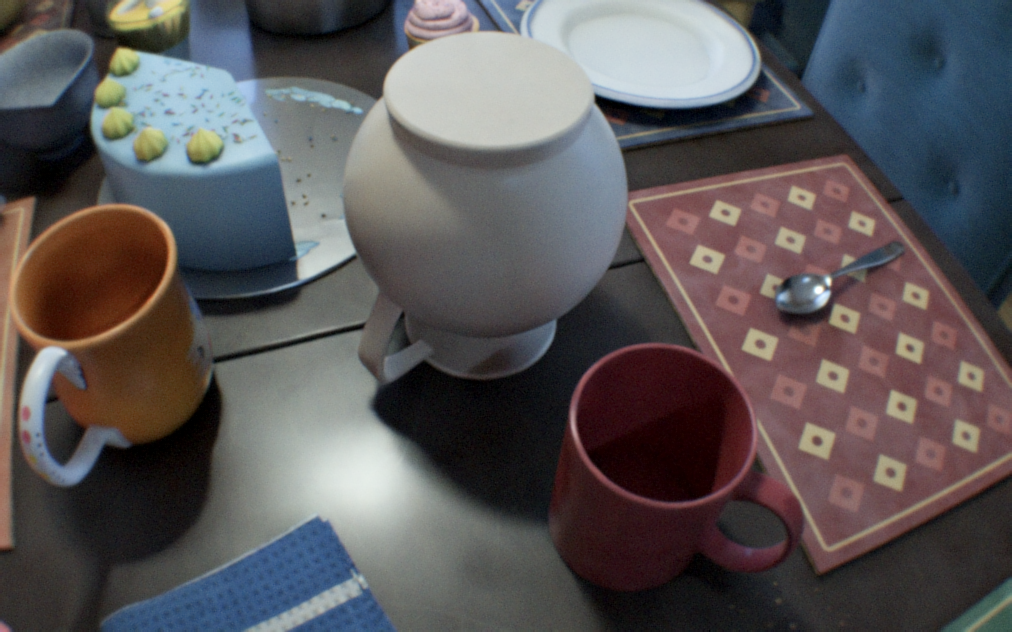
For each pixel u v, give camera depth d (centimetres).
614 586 36.8
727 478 35.1
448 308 36.5
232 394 43.7
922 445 42.2
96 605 34.6
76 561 36.1
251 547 37.8
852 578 37.4
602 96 62.6
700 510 30.4
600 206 35.9
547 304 37.1
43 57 56.8
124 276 41.7
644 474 41.1
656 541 32.3
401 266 35.8
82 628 33.7
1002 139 72.7
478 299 35.8
